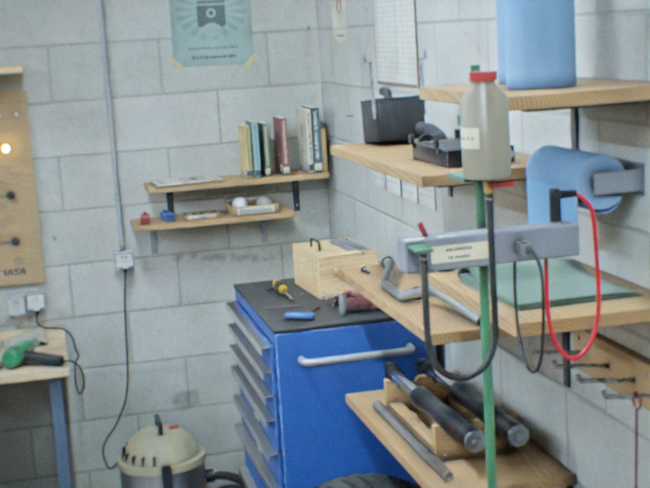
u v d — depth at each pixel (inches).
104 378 187.28
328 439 139.26
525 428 108.63
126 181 183.46
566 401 108.74
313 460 139.25
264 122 182.31
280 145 182.06
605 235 97.88
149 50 181.28
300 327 136.62
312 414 138.38
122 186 183.44
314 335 137.01
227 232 188.04
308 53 186.59
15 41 176.90
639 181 90.51
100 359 186.69
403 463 114.90
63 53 178.63
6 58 176.98
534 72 86.30
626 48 91.34
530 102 81.21
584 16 97.64
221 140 185.68
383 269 130.98
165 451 171.40
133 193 183.97
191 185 177.78
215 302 189.30
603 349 98.27
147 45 181.10
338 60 176.27
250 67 184.96
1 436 185.15
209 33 182.81
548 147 98.01
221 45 183.47
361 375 138.96
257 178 180.49
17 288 182.31
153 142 183.47
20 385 184.61
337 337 137.64
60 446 162.97
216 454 193.07
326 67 183.78
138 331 187.33
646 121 89.47
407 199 149.87
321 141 181.90
